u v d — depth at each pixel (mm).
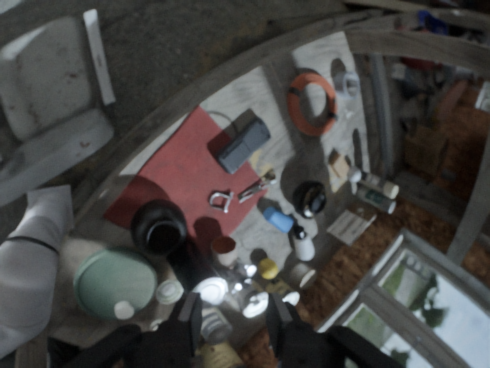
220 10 848
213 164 571
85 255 509
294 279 1071
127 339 80
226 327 820
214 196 624
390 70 651
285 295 949
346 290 1125
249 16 945
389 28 489
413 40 304
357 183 986
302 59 483
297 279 1048
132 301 648
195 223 650
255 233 808
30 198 342
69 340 605
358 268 1146
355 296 1130
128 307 620
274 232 859
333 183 886
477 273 764
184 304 116
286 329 93
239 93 481
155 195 535
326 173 828
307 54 477
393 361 68
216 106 476
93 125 475
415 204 1120
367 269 1117
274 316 114
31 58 366
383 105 737
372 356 72
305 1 952
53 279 218
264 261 872
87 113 614
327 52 494
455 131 1140
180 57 986
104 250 520
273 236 869
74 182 1110
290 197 799
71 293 535
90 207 455
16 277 166
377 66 595
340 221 1038
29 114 522
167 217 497
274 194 750
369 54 525
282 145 648
